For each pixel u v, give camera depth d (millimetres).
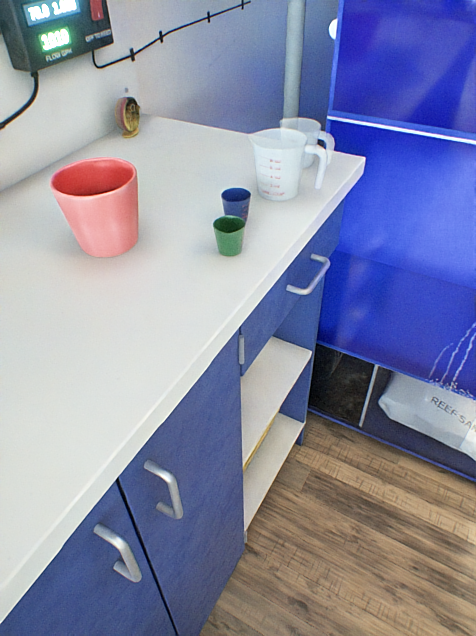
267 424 1009
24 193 758
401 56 770
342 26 786
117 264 610
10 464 404
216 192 743
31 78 747
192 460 634
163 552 653
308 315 1085
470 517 1268
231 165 811
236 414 733
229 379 655
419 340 1104
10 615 390
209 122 1248
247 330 654
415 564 1186
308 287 739
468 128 785
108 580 530
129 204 582
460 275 952
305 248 762
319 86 1820
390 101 820
